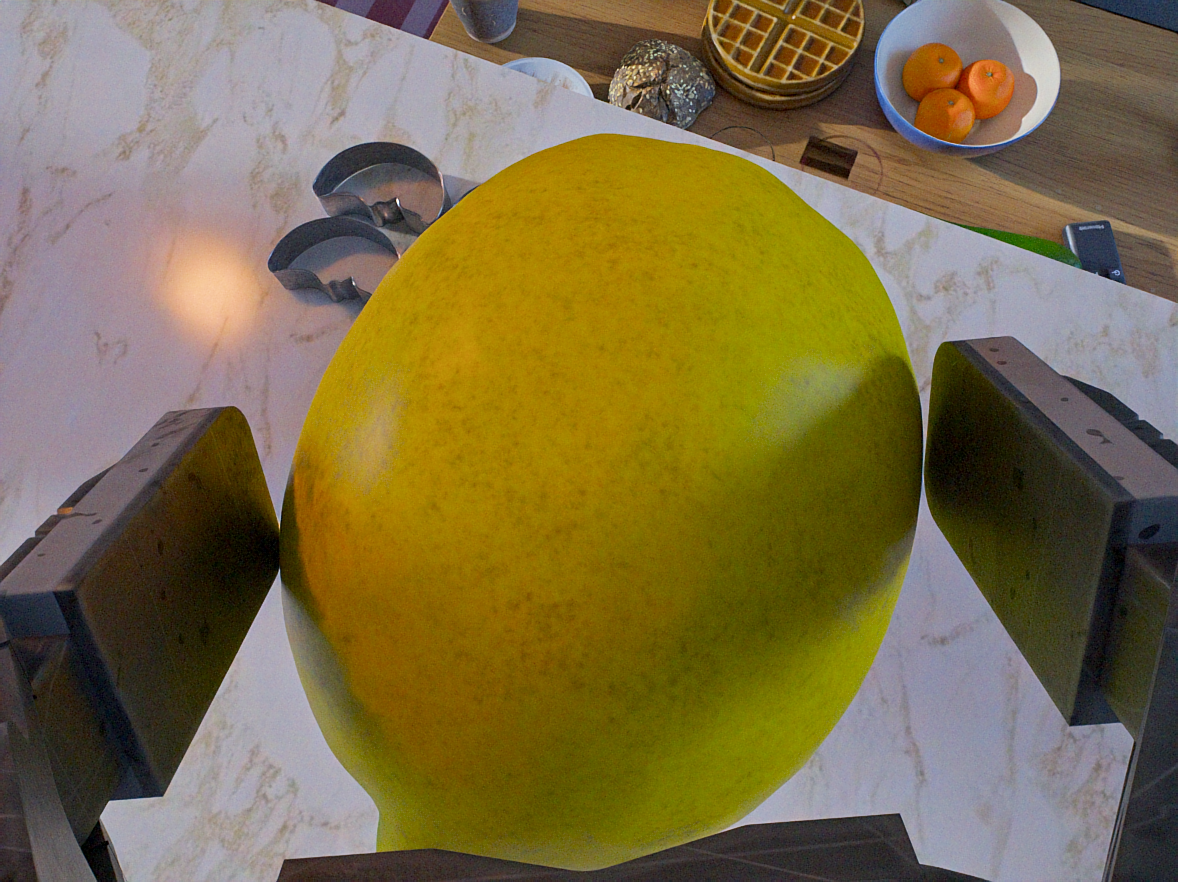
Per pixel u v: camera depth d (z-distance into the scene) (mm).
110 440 479
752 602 84
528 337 86
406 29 1598
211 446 93
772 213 97
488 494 82
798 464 86
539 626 81
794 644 87
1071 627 74
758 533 84
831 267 98
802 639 88
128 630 75
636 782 85
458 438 84
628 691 82
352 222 488
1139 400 470
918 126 971
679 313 85
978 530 92
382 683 87
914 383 102
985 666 438
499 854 92
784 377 86
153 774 77
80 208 516
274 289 500
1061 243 967
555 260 89
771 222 96
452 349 88
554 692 81
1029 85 972
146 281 503
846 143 1006
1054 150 997
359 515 87
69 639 70
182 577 85
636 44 1020
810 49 996
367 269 501
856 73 1029
